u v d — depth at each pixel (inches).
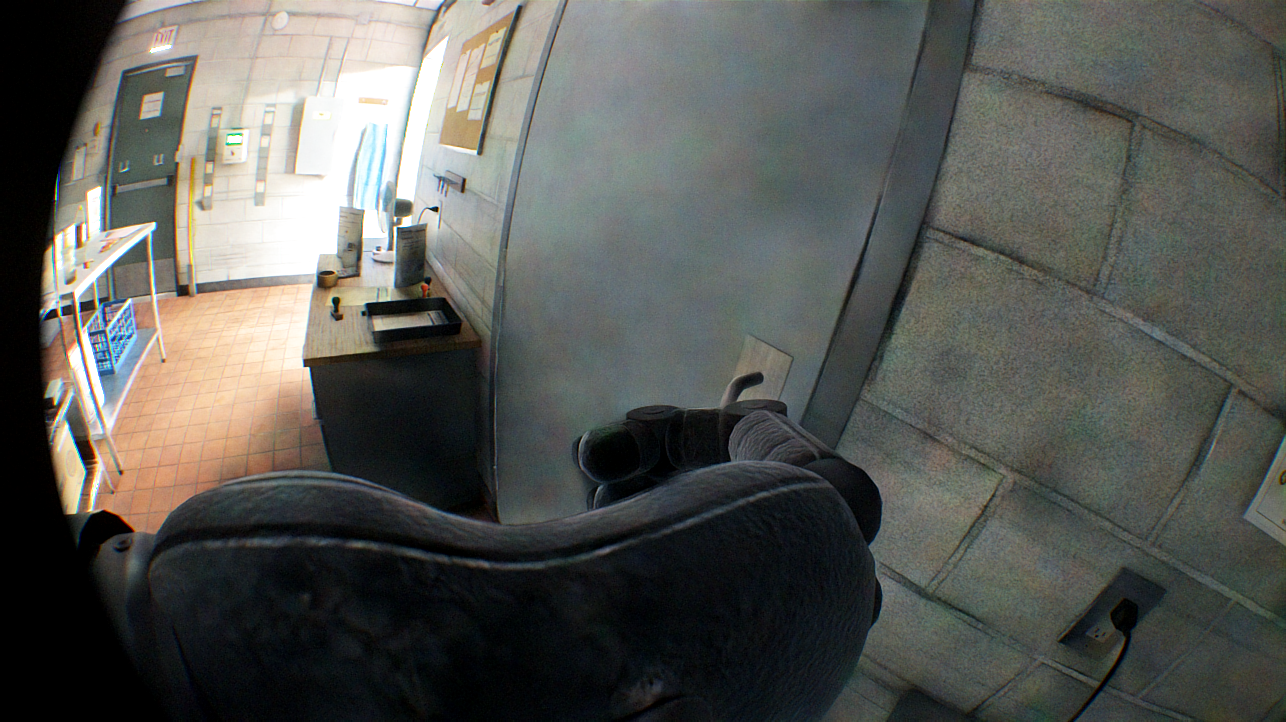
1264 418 6.73
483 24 54.11
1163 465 10.30
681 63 24.51
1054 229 13.17
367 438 40.90
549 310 37.16
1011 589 14.53
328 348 35.13
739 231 22.81
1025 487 14.45
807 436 3.30
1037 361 14.10
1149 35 8.25
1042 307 13.83
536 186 37.85
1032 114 12.92
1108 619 10.79
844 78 17.91
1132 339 11.38
